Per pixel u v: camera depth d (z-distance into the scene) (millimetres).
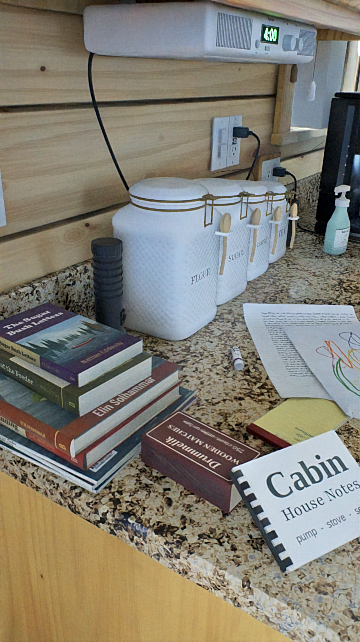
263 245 1130
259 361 821
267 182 1214
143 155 993
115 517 533
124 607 620
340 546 504
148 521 524
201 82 1108
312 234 1477
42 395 605
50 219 860
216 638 543
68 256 897
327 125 1443
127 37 695
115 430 593
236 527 521
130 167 971
